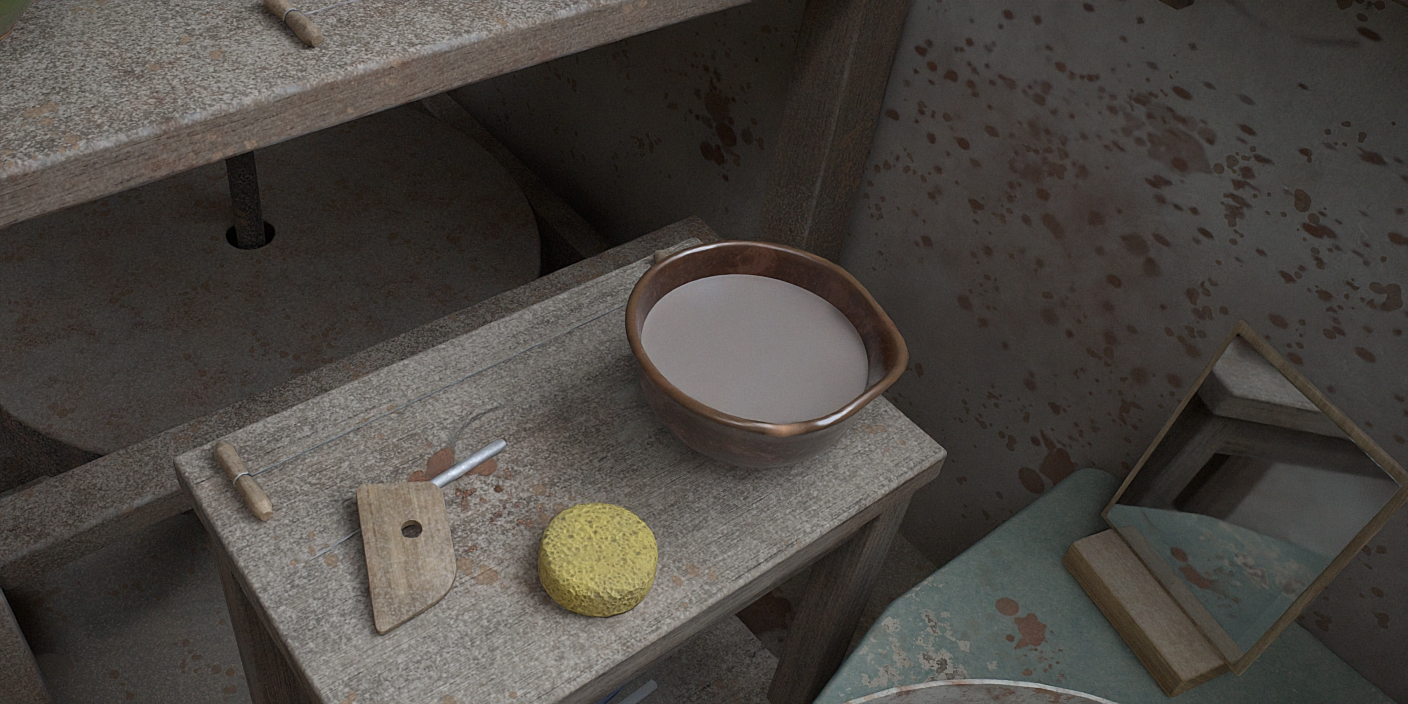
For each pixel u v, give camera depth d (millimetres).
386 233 1470
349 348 1319
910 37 1152
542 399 846
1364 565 957
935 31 1125
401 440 805
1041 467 1217
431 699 665
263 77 722
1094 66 999
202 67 724
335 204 1500
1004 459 1257
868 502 807
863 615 1353
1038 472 1224
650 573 716
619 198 1686
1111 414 1119
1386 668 972
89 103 684
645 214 1647
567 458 808
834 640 985
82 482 1003
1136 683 856
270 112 718
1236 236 949
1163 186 987
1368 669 987
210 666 1220
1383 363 885
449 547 732
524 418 831
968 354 1245
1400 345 870
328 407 820
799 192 1217
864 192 1284
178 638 1240
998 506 1290
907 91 1181
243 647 903
